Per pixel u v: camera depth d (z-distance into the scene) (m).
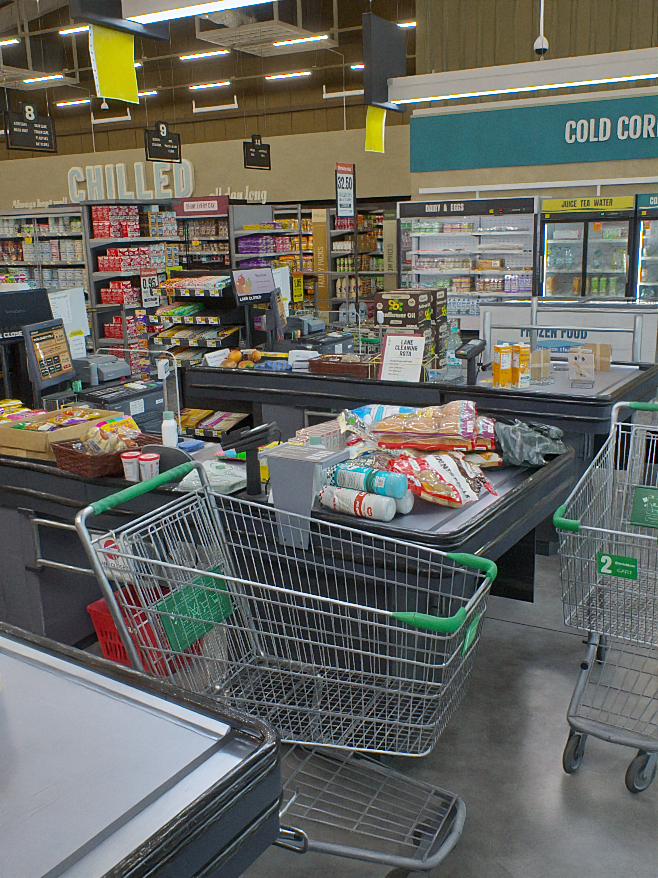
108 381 4.280
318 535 2.453
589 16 10.956
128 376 4.375
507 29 11.461
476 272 11.767
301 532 2.545
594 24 10.924
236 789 1.309
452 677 2.029
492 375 4.879
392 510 2.526
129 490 2.331
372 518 2.529
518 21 11.360
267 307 6.268
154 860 1.167
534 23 11.259
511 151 11.705
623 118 10.933
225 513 2.604
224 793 1.288
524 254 11.835
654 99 10.737
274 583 2.554
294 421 5.062
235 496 2.810
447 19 11.796
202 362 5.342
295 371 5.007
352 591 2.600
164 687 1.581
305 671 2.510
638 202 10.445
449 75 4.657
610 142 11.089
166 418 3.065
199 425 6.118
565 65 4.369
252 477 2.720
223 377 5.197
